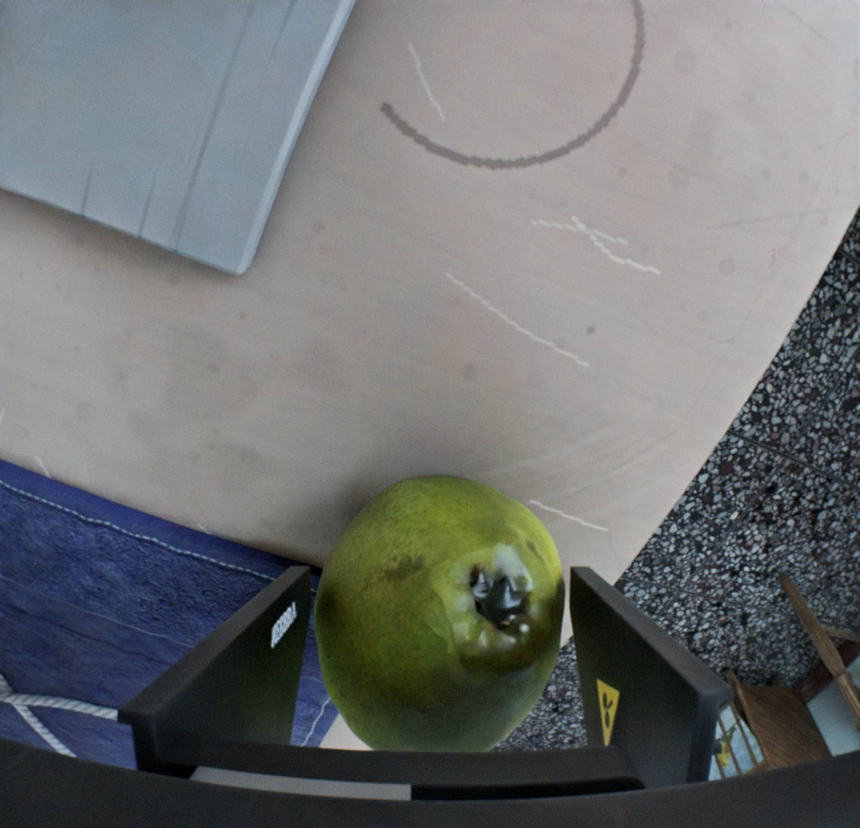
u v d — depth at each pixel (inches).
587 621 4.42
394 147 4.80
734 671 56.54
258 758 2.22
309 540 6.96
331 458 6.37
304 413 6.09
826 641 40.93
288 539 6.95
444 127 4.72
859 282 34.84
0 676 8.51
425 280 5.40
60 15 3.75
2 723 9.61
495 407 6.07
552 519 6.82
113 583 7.20
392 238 5.21
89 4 3.74
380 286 5.43
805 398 39.51
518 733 60.83
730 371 5.87
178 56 4.01
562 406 6.07
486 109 4.64
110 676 8.34
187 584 7.16
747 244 5.17
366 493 6.61
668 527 45.44
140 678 8.31
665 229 5.13
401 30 4.31
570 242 5.22
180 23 3.88
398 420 6.14
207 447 6.30
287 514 6.76
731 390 5.99
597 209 5.06
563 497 6.66
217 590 7.20
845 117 4.48
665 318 5.57
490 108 4.63
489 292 5.46
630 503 6.73
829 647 40.34
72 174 4.44
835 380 38.73
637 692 3.12
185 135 4.34
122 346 5.69
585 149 4.79
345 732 9.21
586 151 4.80
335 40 4.14
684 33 4.23
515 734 60.93
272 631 3.97
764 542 46.70
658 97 4.53
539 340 5.70
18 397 5.98
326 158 4.84
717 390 5.99
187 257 5.25
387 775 2.13
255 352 5.75
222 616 7.45
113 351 5.72
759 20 4.11
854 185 4.81
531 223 5.13
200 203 4.62
